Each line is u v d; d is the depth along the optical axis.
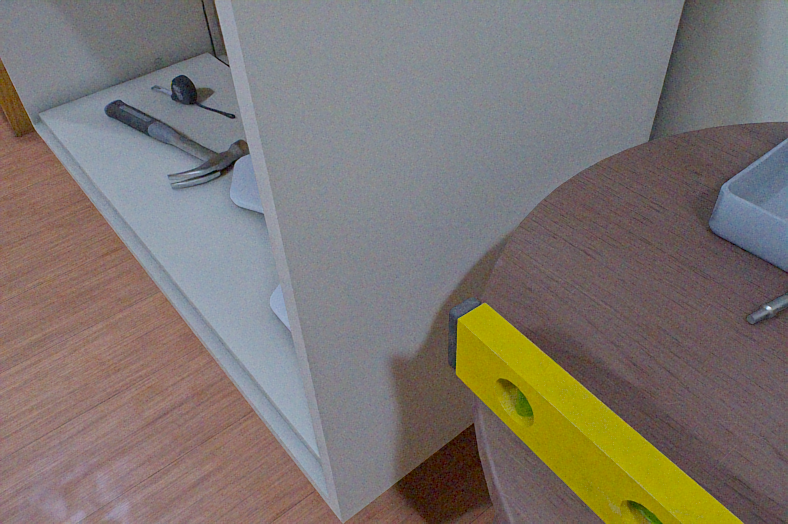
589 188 0.417
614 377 0.312
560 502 0.269
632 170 0.428
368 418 0.582
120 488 0.833
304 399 0.728
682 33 0.597
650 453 0.239
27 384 0.961
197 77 1.291
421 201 0.468
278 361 0.768
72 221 1.234
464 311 0.294
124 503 0.818
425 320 0.556
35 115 1.224
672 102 0.638
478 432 0.299
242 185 0.985
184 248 0.923
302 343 0.471
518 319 0.341
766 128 0.454
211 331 0.832
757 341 0.323
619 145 0.611
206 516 0.799
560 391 0.260
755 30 0.545
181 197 1.010
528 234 0.389
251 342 0.792
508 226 0.561
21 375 0.973
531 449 0.287
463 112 0.446
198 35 1.341
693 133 0.455
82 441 0.886
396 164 0.431
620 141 0.608
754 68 0.560
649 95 0.597
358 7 0.347
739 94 0.581
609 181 0.421
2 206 1.280
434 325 0.570
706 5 0.568
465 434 0.862
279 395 0.733
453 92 0.429
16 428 0.906
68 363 0.985
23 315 1.063
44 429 0.903
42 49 1.173
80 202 1.276
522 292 0.355
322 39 0.344
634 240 0.380
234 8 0.304
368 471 0.636
